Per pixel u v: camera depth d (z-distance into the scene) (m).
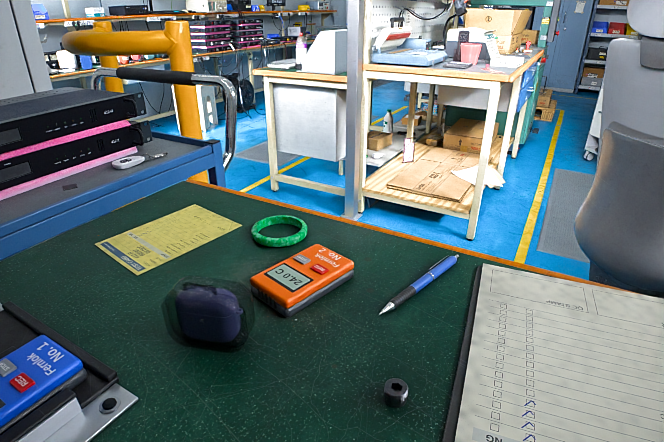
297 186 2.863
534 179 2.985
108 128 0.759
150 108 4.663
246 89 4.850
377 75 2.083
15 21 0.937
